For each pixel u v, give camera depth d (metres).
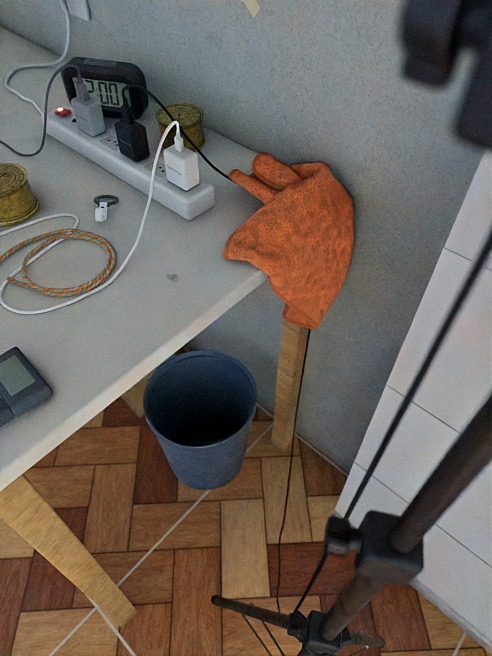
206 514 1.130
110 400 0.487
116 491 1.164
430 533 0.822
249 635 0.977
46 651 0.959
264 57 0.662
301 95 0.656
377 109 0.591
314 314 0.681
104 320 0.531
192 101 0.812
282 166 0.656
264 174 0.659
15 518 0.505
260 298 1.016
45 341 0.512
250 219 0.613
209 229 0.635
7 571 1.052
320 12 0.572
